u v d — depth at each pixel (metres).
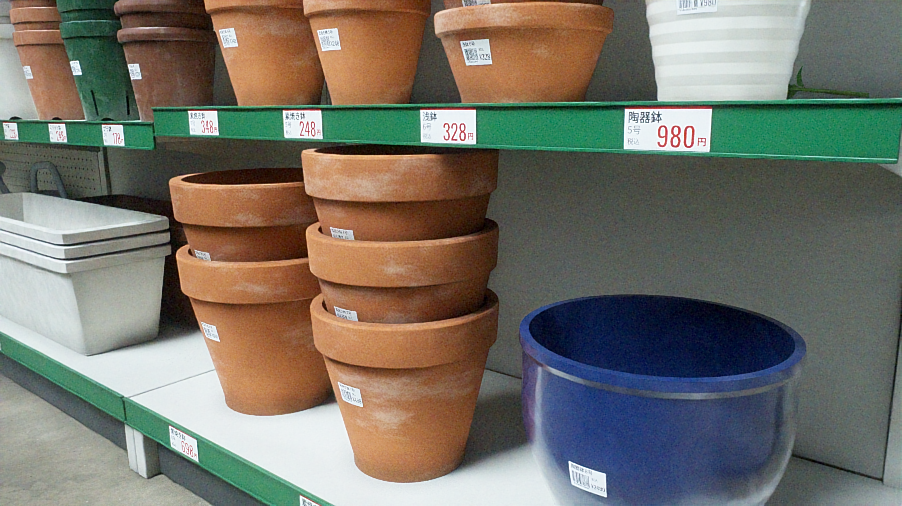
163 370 1.121
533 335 0.667
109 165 1.812
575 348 0.732
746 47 0.536
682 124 0.516
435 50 1.069
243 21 0.905
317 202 0.735
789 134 0.472
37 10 1.296
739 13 0.528
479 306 0.774
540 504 0.735
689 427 0.522
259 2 0.889
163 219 1.229
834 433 0.795
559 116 0.581
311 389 0.967
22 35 1.313
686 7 0.543
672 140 0.522
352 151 0.837
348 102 0.823
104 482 1.024
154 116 0.994
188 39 1.075
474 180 0.708
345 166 0.680
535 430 0.604
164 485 1.014
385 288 0.703
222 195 0.848
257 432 0.905
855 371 0.770
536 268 1.017
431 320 0.724
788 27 0.537
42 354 1.194
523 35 0.651
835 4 0.725
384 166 0.670
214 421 0.938
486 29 0.656
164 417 0.945
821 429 0.803
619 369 0.751
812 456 0.814
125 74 1.209
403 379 0.725
